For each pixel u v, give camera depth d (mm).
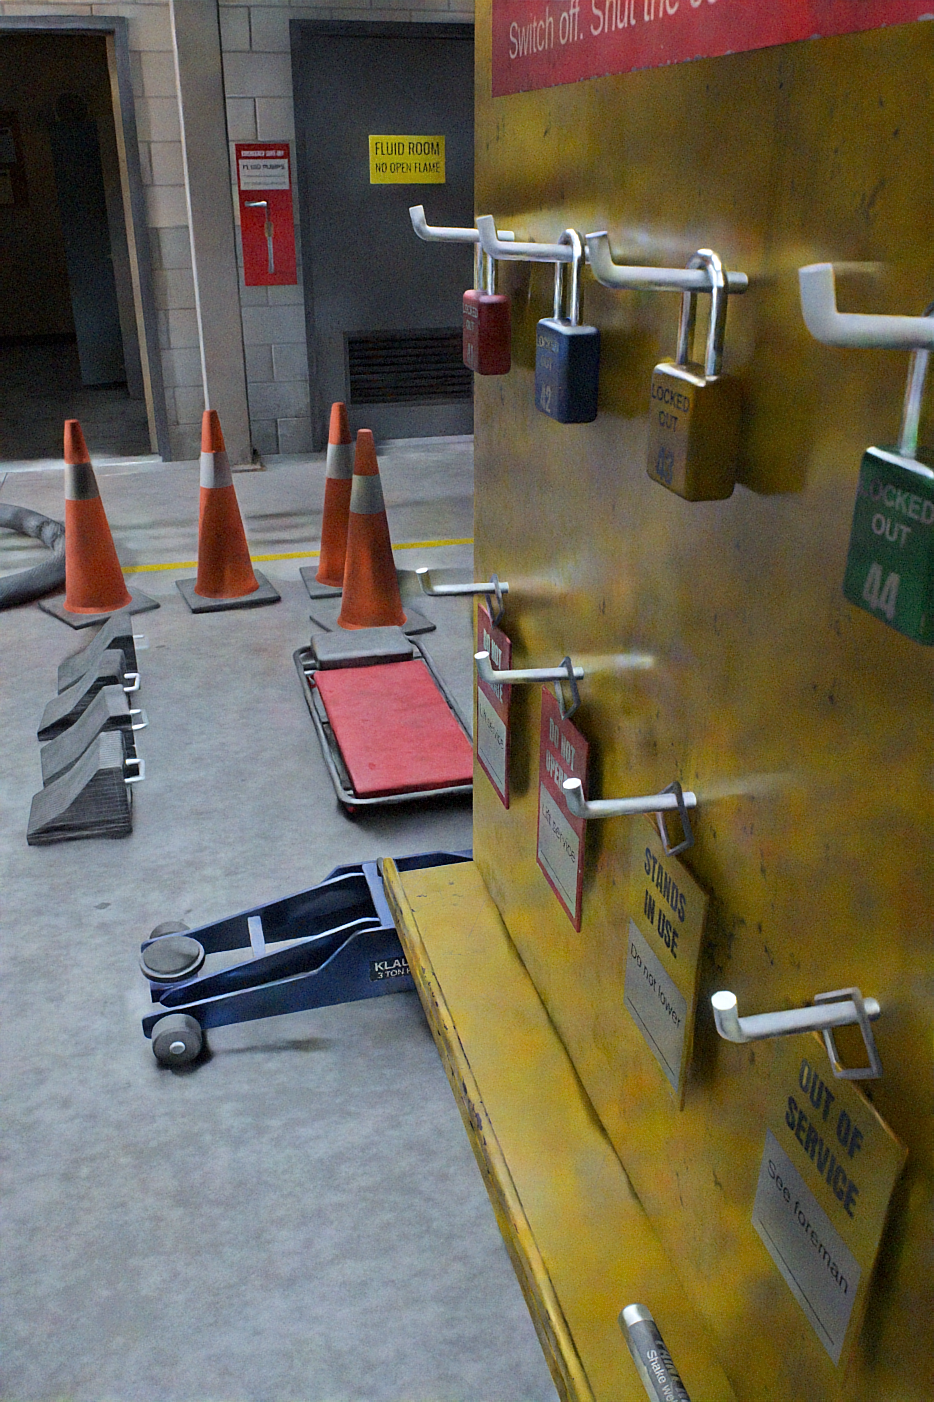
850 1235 352
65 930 2415
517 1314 1601
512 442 638
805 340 337
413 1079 2023
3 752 3147
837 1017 335
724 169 372
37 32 5306
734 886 427
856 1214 347
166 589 4350
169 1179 1818
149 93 5439
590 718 563
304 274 5975
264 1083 2013
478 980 732
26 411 7529
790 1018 332
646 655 485
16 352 9955
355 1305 1614
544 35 514
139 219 5654
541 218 549
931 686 298
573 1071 658
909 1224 335
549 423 573
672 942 469
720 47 363
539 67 525
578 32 475
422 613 4113
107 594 4070
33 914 2466
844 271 314
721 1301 482
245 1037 2120
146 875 2604
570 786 435
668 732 471
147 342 6035
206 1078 2023
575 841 580
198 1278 1652
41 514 4921
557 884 619
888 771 322
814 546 346
